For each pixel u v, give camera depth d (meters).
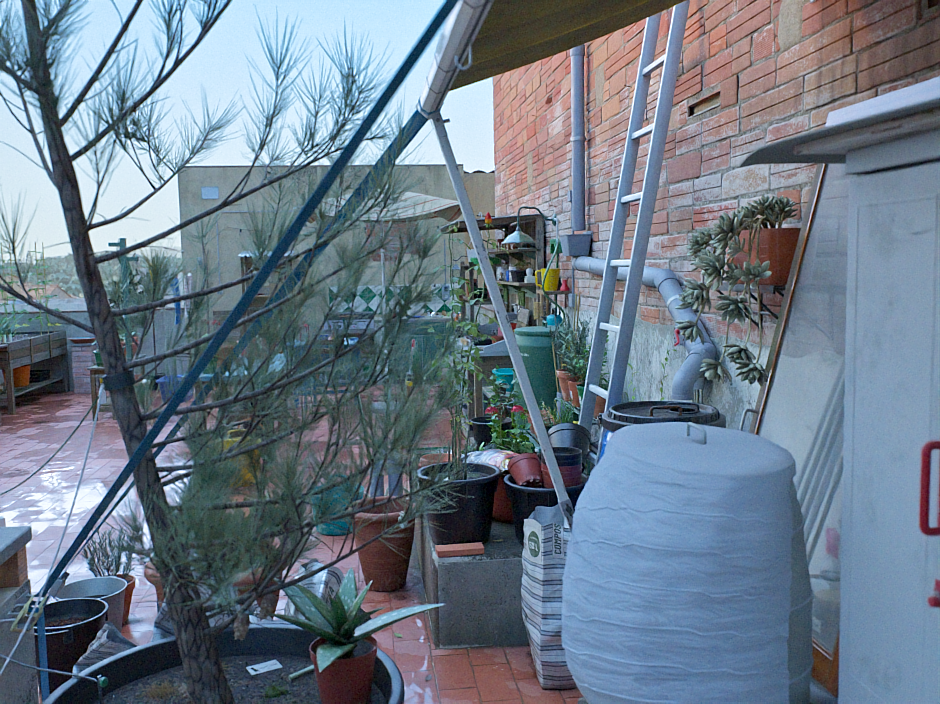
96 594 3.790
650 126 3.781
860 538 1.667
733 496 1.735
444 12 1.233
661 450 1.929
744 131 3.262
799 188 2.871
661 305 4.212
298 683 2.336
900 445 1.533
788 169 2.925
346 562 4.695
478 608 3.616
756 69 3.140
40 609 2.378
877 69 2.408
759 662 1.769
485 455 4.025
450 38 1.709
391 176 2.117
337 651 2.082
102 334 1.957
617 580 1.799
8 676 2.493
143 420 2.010
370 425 1.980
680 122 3.889
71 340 11.304
